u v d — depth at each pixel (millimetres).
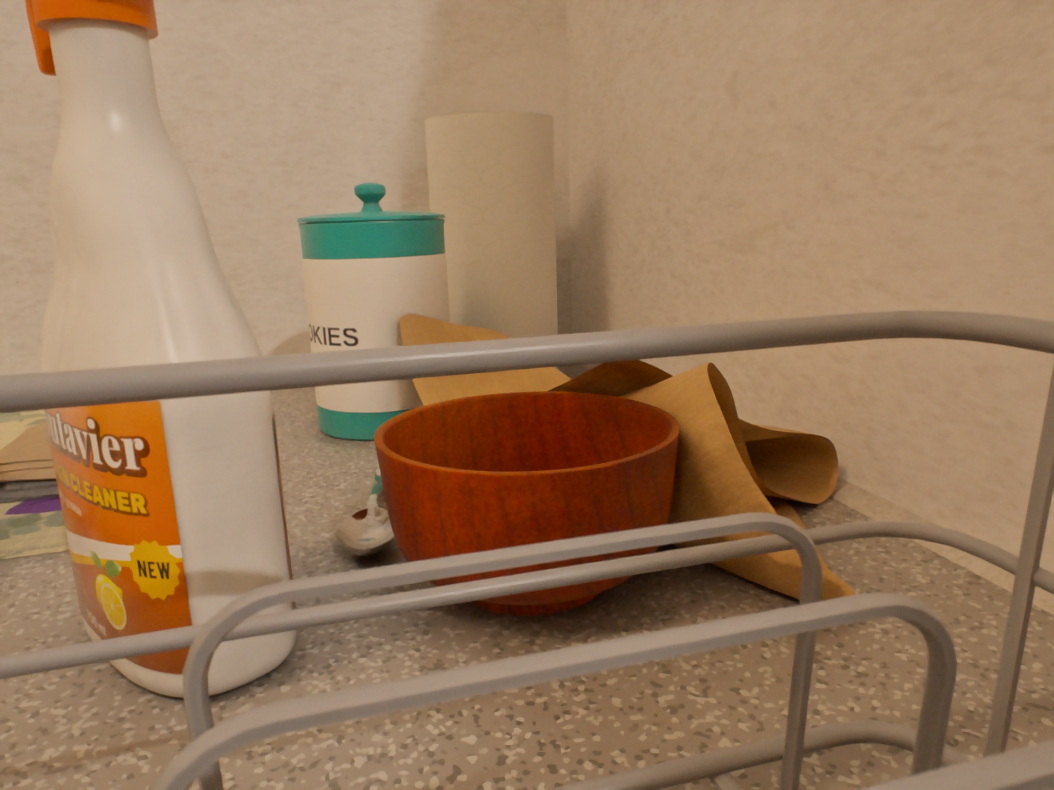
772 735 223
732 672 254
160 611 236
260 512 245
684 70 541
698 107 526
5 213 671
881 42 357
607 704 239
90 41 229
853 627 279
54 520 402
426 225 518
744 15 463
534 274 654
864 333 170
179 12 674
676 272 581
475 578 266
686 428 315
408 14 725
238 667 246
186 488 228
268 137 714
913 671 252
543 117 638
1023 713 230
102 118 233
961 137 319
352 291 506
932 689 110
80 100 232
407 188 757
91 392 130
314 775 213
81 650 139
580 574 163
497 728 230
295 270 745
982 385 320
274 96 708
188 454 226
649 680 251
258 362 138
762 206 463
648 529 125
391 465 274
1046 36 280
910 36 340
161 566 232
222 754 80
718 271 520
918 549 340
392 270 507
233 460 235
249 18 690
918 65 337
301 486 445
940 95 327
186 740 229
